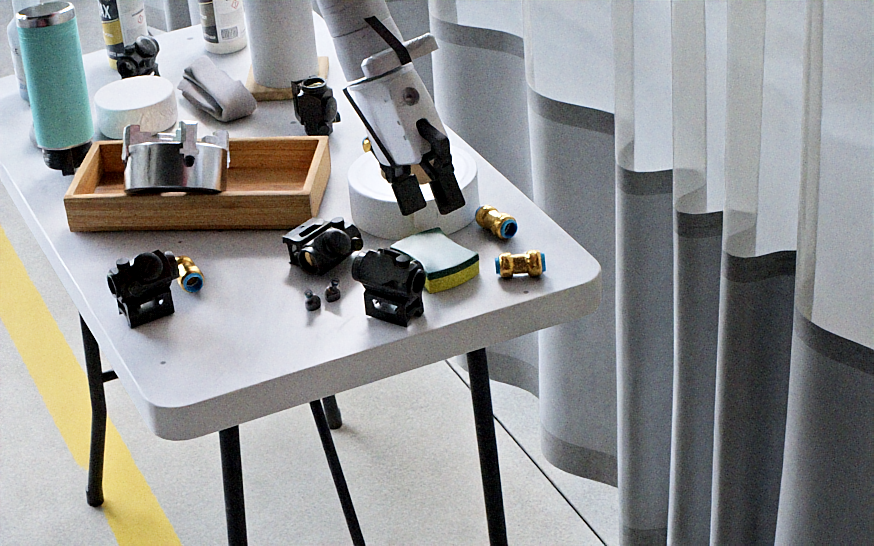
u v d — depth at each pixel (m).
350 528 2.357
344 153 2.307
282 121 2.398
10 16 4.702
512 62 2.609
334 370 1.954
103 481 3.063
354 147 2.317
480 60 2.641
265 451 3.072
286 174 2.259
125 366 1.988
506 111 2.673
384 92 1.917
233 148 2.266
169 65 2.583
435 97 2.762
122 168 2.316
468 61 2.654
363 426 3.092
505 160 2.730
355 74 1.924
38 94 2.263
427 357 1.988
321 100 2.300
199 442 3.114
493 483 2.312
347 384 1.971
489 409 2.238
